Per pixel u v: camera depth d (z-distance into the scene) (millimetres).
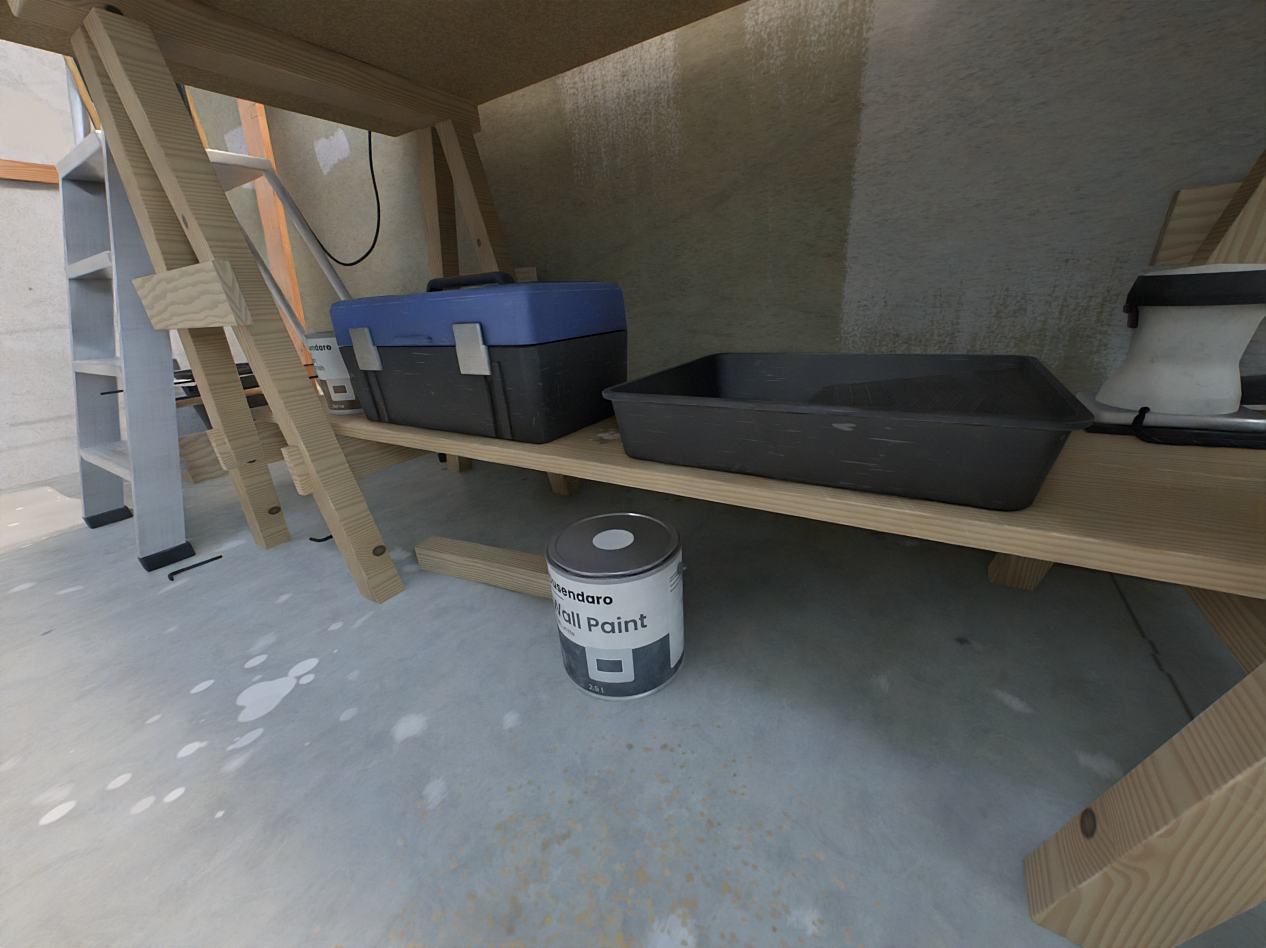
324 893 352
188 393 1508
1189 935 260
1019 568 630
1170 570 248
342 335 603
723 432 370
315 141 1194
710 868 352
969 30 544
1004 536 283
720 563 744
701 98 711
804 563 729
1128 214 534
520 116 876
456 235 978
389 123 953
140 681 575
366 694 533
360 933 328
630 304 905
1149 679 487
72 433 1437
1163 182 512
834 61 616
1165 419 400
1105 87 508
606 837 376
